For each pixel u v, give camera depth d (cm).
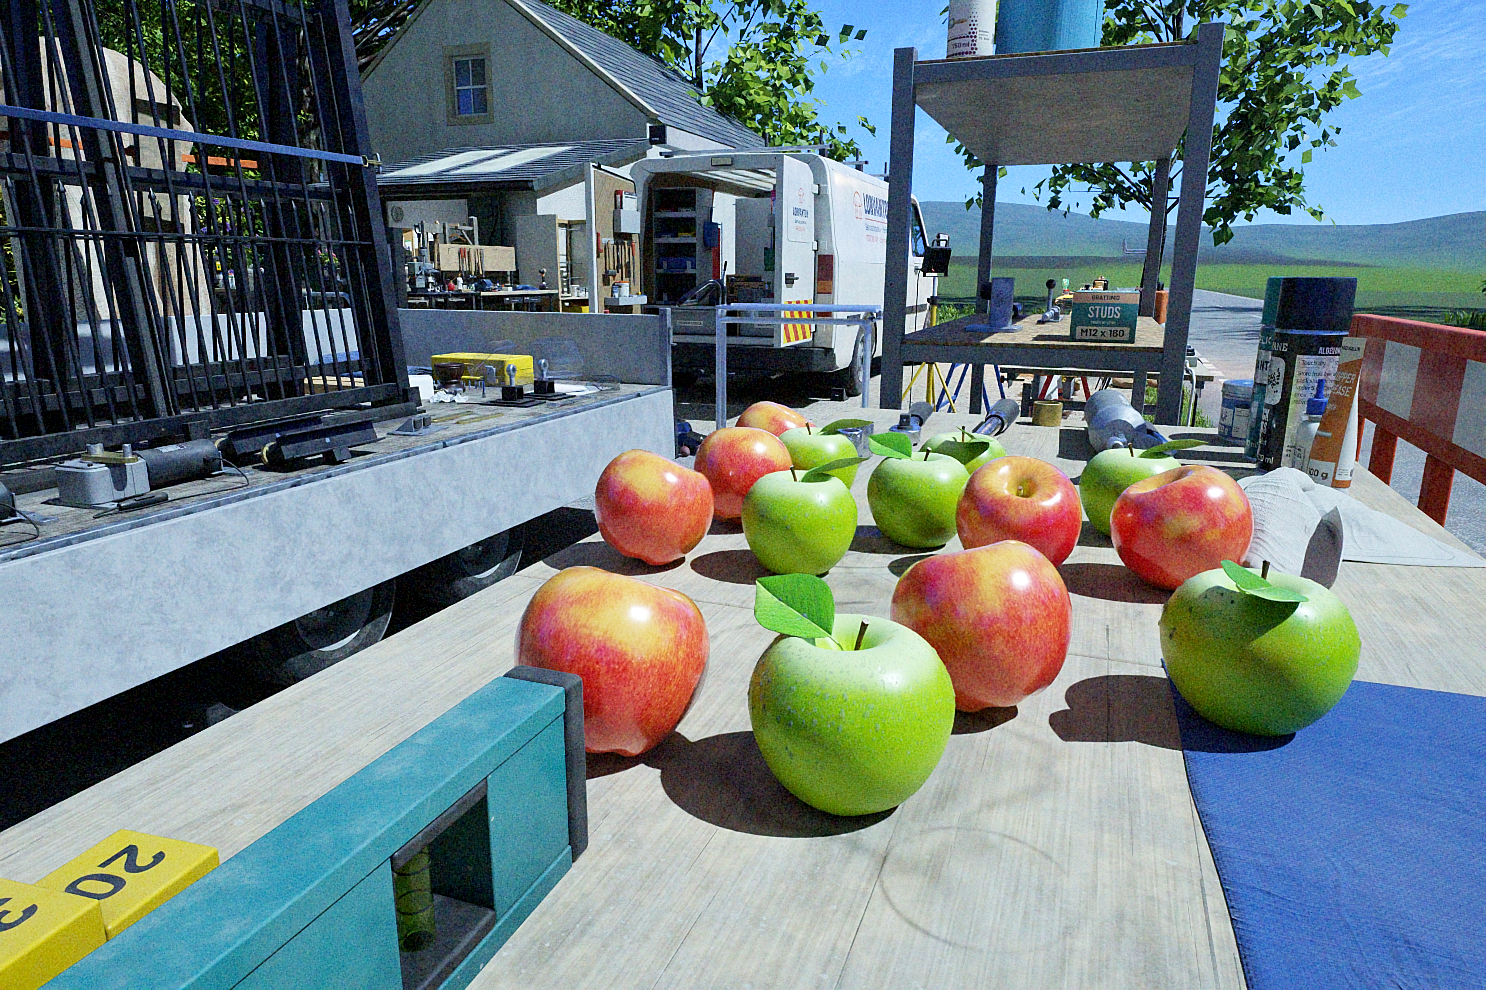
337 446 237.4
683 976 27.1
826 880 31.4
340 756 39.2
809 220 695.8
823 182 707.6
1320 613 38.6
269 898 20.1
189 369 248.5
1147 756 39.6
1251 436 102.6
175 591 186.2
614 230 722.1
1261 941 28.6
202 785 37.0
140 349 236.9
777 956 27.9
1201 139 130.5
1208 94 129.1
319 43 298.0
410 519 248.9
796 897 30.5
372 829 22.6
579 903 30.2
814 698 32.5
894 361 153.1
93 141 231.1
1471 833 34.2
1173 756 39.6
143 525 183.0
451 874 28.1
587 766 38.6
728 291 889.7
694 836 33.8
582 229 1210.6
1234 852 33.0
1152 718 43.0
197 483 212.9
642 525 60.8
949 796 36.5
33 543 165.7
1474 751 39.8
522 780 28.6
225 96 259.6
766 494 60.5
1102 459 70.8
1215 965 27.6
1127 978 27.1
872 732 31.9
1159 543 57.1
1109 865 32.3
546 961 27.6
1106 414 101.1
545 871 30.4
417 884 31.1
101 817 34.8
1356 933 28.9
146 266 237.8
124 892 27.6
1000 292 176.9
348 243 299.0
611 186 714.2
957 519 61.5
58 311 252.8
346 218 309.4
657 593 37.2
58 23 227.1
